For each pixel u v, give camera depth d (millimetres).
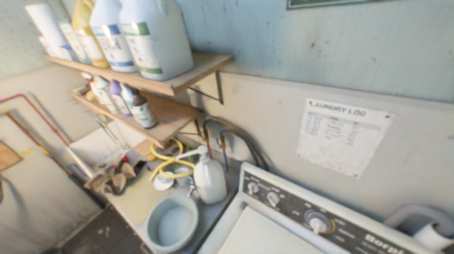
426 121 415
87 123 1670
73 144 1586
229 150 1006
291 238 714
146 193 1022
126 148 1919
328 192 722
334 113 533
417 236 541
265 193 819
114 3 542
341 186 666
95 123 1725
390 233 558
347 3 391
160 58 477
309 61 504
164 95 1121
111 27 538
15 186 1389
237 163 1022
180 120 880
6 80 1206
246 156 936
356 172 594
